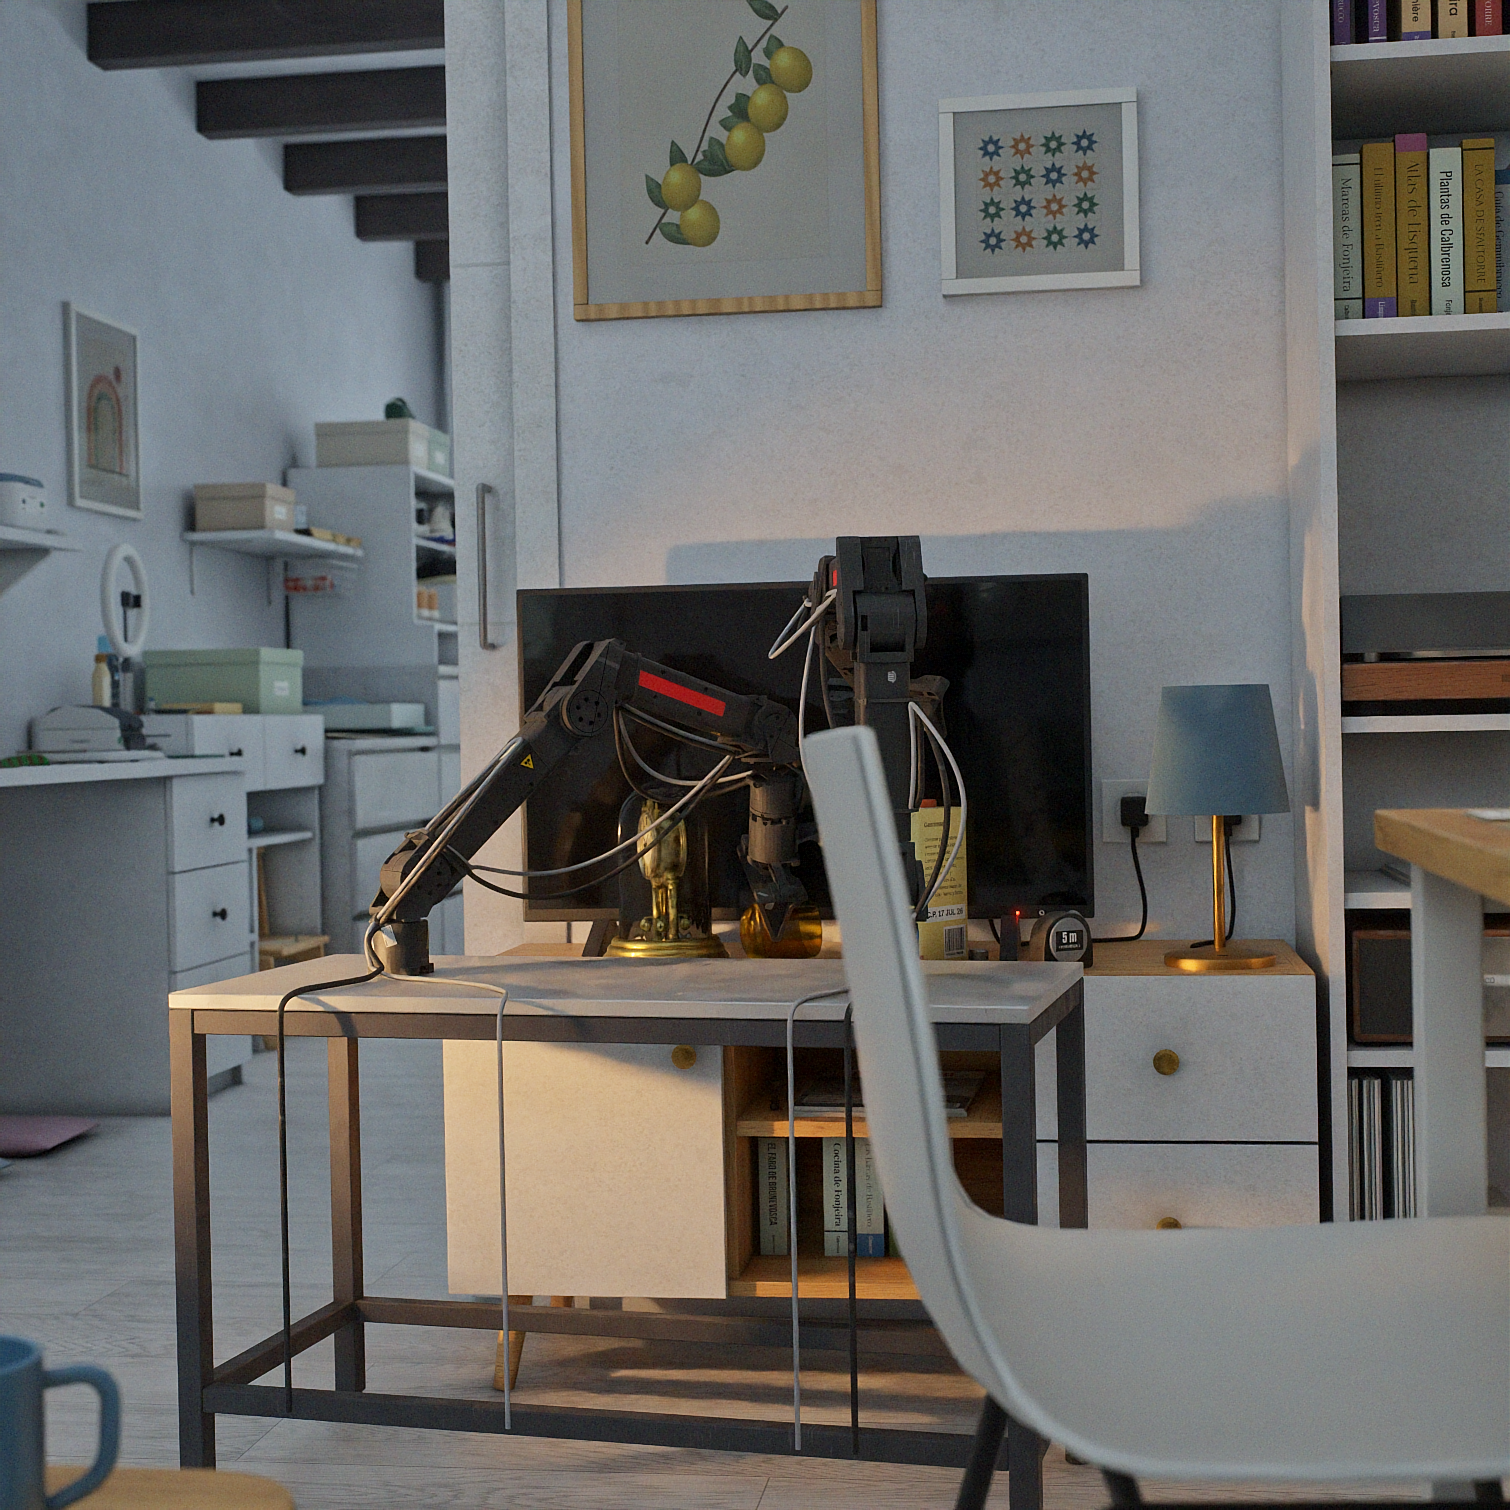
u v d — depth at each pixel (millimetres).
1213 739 2570
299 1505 2327
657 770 2846
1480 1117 1450
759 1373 2764
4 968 4764
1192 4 2927
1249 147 2920
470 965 2506
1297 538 2793
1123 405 2948
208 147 6407
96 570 5621
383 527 6900
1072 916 2611
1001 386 2971
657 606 2843
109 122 5746
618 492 3048
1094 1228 2551
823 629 2472
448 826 2358
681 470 3035
